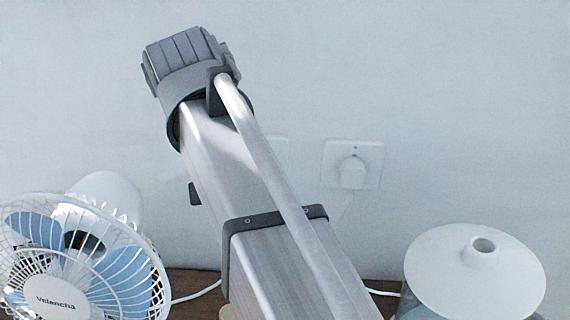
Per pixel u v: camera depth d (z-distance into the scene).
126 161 1.220
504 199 1.250
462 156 1.204
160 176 1.235
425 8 1.065
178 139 0.818
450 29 1.082
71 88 1.146
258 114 1.167
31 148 1.209
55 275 0.908
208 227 1.292
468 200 1.252
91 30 1.092
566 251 1.312
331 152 1.192
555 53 1.099
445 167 1.216
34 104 1.163
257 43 1.101
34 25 1.088
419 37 1.091
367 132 1.182
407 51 1.104
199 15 1.078
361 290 0.607
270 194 0.696
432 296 0.960
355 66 1.119
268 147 0.674
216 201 0.709
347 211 1.235
